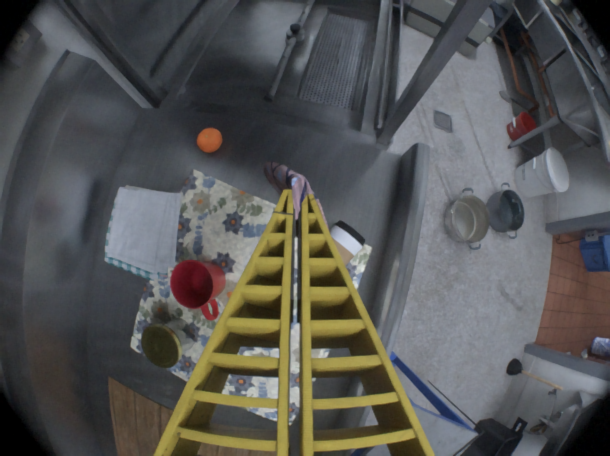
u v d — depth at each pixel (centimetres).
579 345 123.3
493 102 149.2
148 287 44.0
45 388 24.0
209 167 47.8
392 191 47.8
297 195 9.3
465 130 144.2
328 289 6.6
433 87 148.0
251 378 42.2
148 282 44.1
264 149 48.4
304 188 9.5
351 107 58.9
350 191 47.6
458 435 40.2
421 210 40.0
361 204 47.4
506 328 127.2
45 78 22.1
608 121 54.6
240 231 45.8
